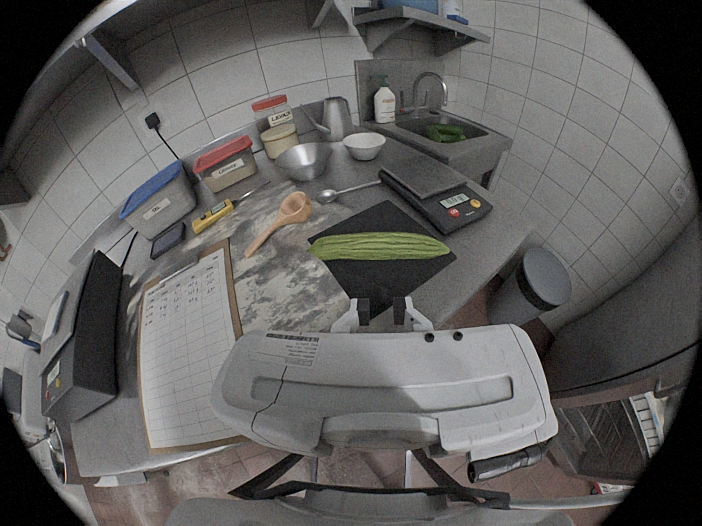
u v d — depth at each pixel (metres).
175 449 0.147
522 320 0.807
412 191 0.317
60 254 0.286
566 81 0.263
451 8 0.283
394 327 0.228
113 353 0.219
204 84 0.337
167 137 0.380
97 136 0.224
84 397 0.124
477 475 0.051
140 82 0.218
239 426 0.073
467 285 0.244
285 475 0.704
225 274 0.293
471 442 0.059
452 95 0.753
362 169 0.418
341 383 0.098
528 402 0.063
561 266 0.650
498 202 0.328
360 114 0.642
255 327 0.244
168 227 0.409
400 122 0.658
